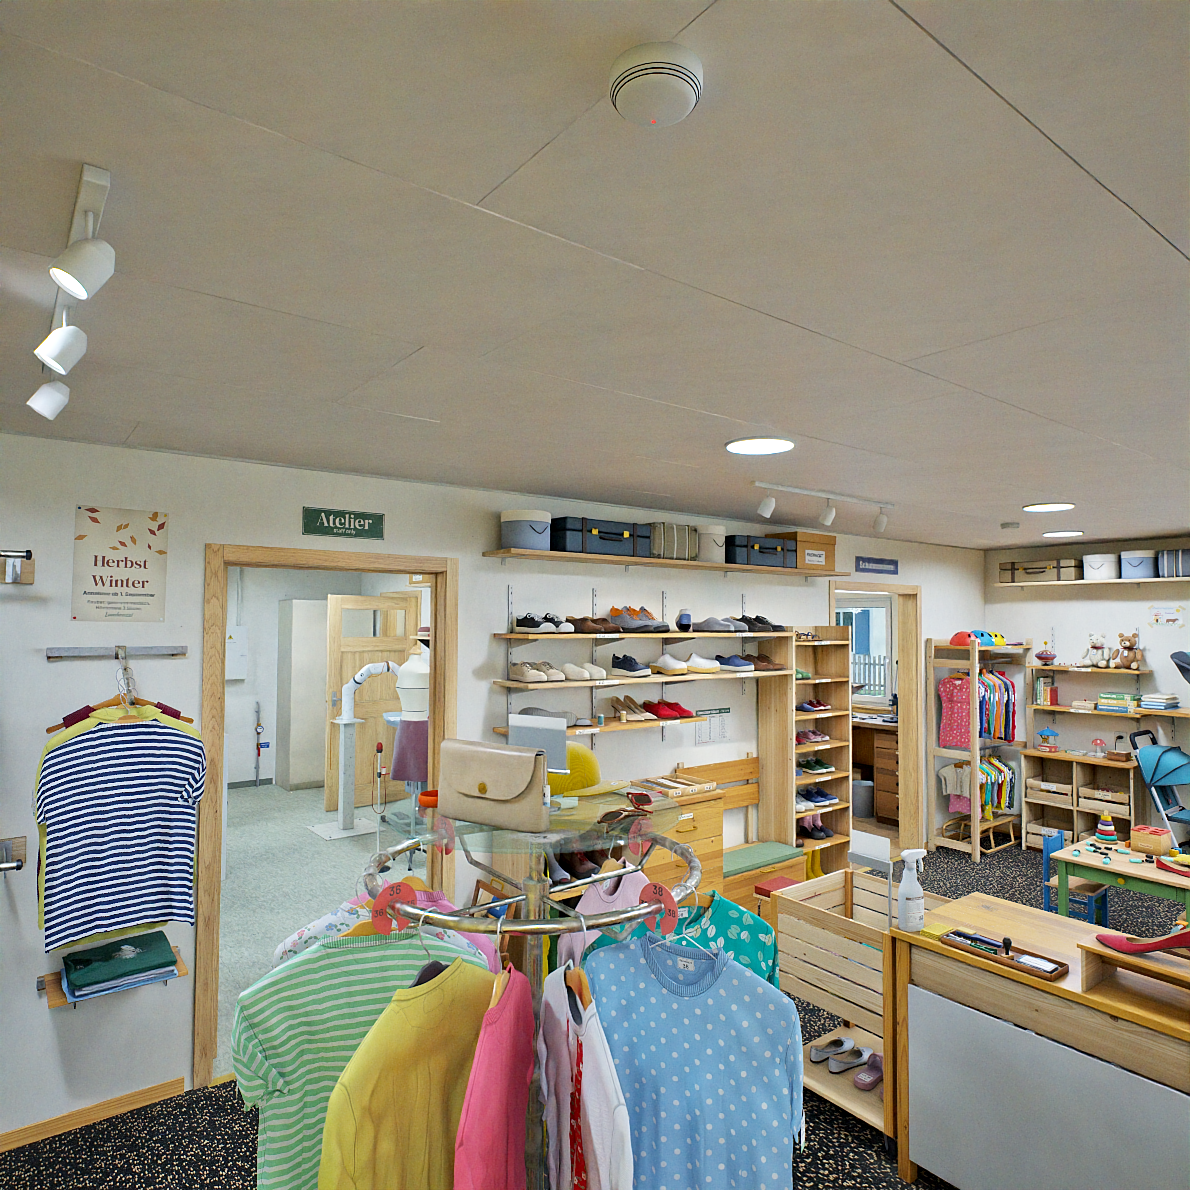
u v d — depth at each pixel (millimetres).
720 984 1415
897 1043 2566
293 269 1442
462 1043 1395
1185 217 1240
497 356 1913
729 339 1789
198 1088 3008
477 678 3798
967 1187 2369
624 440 2796
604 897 1864
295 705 8190
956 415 2432
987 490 3807
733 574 4926
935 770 6340
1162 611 5849
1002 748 6749
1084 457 3038
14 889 2685
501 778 1454
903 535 5813
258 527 3196
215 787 3066
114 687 2877
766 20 838
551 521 3906
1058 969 2269
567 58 895
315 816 7146
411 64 907
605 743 4271
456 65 908
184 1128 2772
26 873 2706
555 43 872
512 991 1337
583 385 2144
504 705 3887
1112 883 4221
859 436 2716
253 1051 1441
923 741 6239
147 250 1372
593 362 1953
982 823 6200
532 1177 1580
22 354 1921
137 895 2646
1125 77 921
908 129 1022
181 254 1386
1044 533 5578
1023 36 858
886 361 1933
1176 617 5779
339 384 2148
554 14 830
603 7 820
